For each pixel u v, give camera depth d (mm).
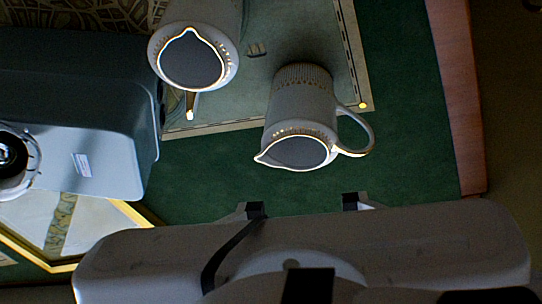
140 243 236
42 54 470
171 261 219
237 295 137
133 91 454
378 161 641
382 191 693
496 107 764
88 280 190
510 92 770
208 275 178
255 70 533
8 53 467
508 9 879
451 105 554
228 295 139
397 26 473
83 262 212
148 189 730
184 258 218
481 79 809
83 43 484
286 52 511
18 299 1086
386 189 688
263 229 235
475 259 182
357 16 469
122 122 433
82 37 490
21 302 1076
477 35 871
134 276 186
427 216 224
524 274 174
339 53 506
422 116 570
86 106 438
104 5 474
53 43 481
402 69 516
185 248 226
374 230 219
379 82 534
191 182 707
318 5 462
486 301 133
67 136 439
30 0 470
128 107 444
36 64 457
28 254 909
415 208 234
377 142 612
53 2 472
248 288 139
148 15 483
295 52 510
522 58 800
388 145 615
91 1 471
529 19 844
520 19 853
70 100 441
